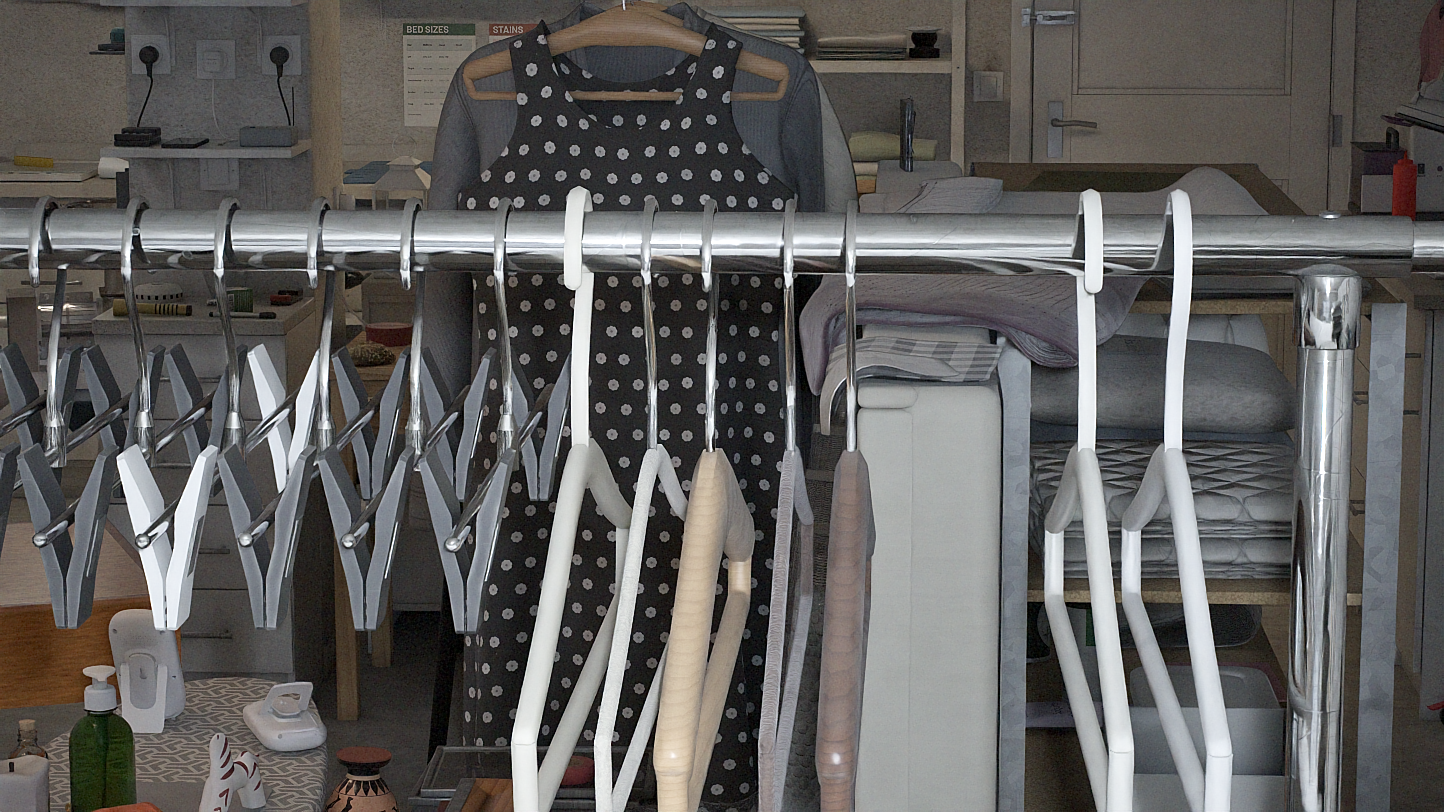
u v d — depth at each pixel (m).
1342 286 1.325
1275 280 3.185
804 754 2.822
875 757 2.670
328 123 7.369
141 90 7.161
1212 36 9.548
